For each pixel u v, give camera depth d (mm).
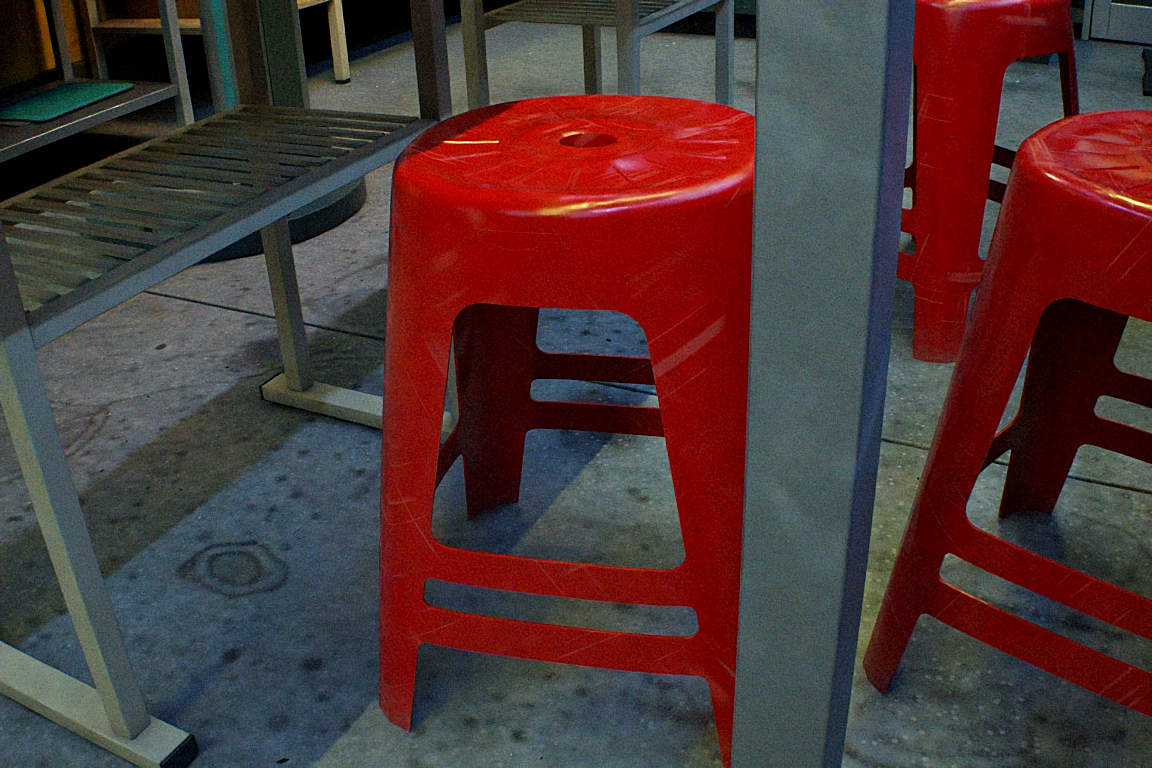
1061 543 1123
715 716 861
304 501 1260
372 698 979
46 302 783
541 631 859
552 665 1009
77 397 1504
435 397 810
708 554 811
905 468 1264
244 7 1210
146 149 1128
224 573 1146
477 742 929
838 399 552
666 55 3172
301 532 1207
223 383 1521
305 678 1004
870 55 471
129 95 2501
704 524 803
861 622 1038
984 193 1409
